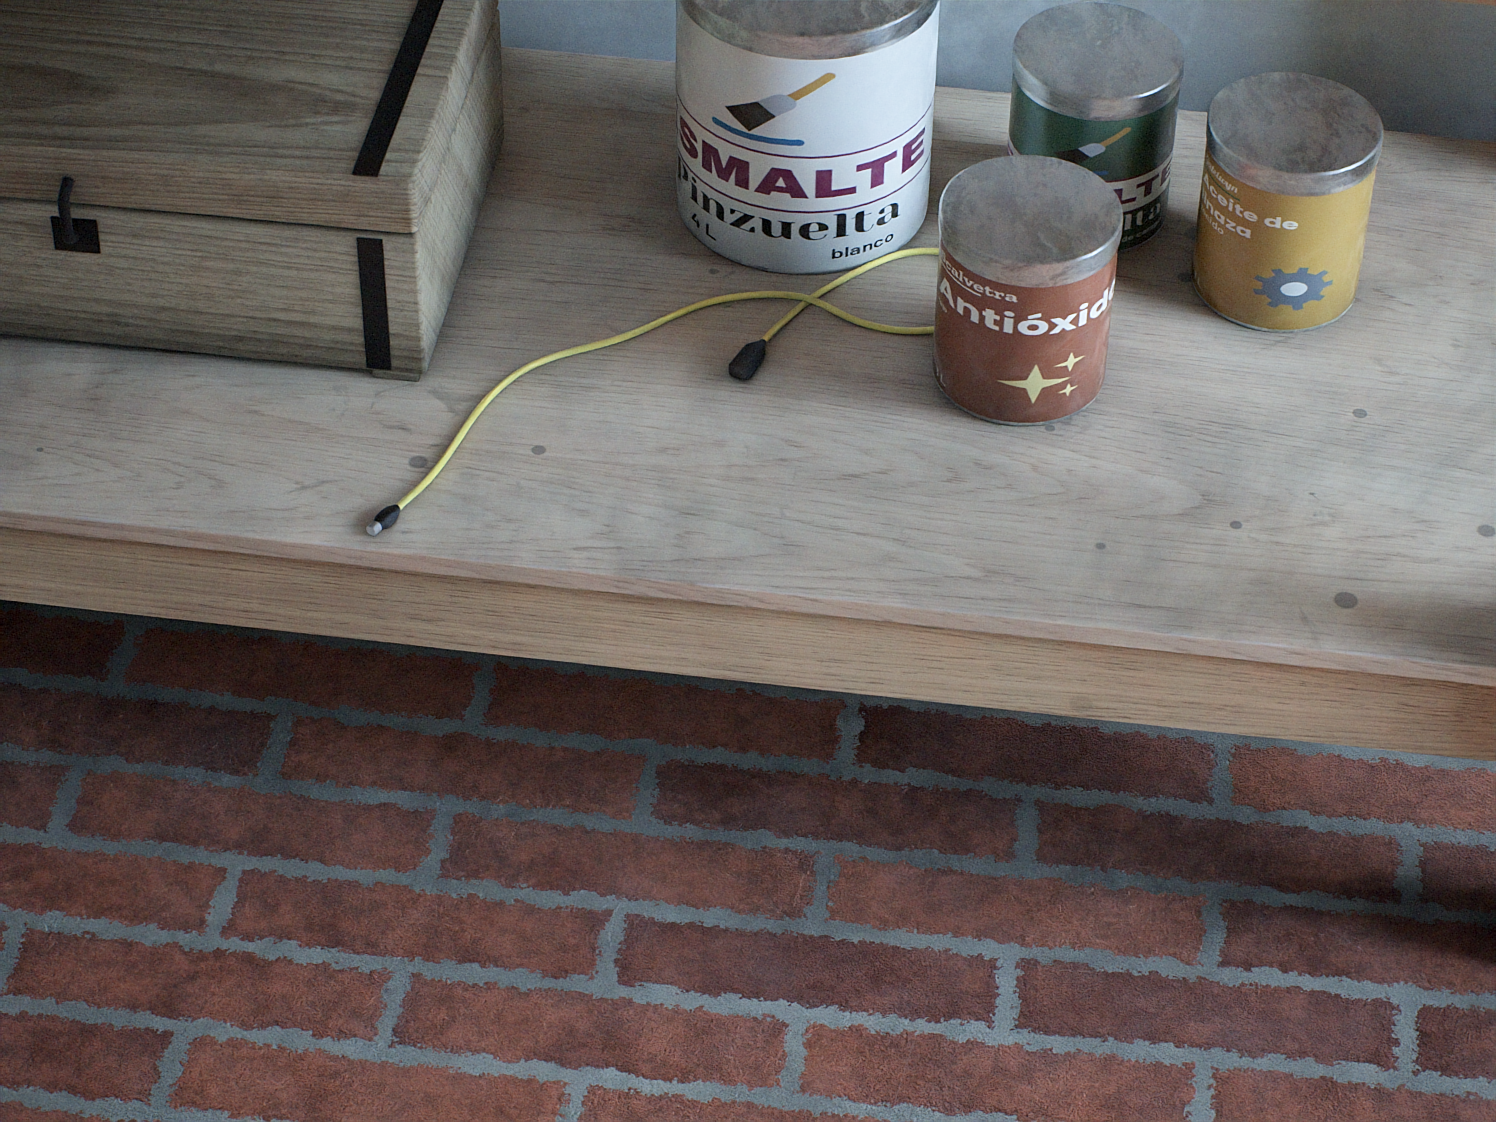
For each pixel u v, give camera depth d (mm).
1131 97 2227
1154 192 2298
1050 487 2144
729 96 2215
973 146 2403
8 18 2223
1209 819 2278
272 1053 2123
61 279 2191
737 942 2195
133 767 2298
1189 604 2069
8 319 2220
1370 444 2179
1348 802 2291
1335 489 2147
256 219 2140
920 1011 2156
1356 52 2449
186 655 2376
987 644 2088
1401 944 2201
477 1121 2088
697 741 2324
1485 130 2478
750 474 2149
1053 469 2156
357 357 2201
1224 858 2253
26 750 2308
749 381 2214
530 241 2317
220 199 2130
